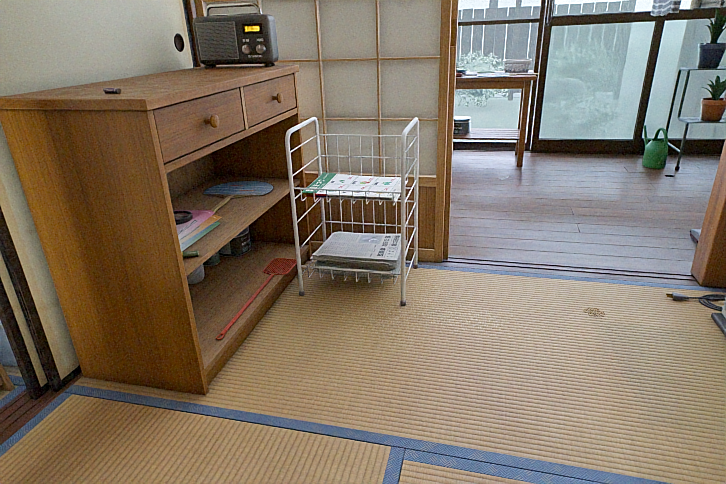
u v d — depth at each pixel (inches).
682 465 42.85
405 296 70.58
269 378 55.18
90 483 43.38
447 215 77.81
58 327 54.18
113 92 44.46
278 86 65.88
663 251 80.85
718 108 115.45
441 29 66.16
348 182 70.82
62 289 51.85
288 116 69.66
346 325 64.31
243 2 72.32
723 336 59.40
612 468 42.74
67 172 45.62
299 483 42.41
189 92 46.01
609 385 52.20
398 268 70.48
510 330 61.95
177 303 48.70
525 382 53.04
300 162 75.87
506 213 99.26
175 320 49.67
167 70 69.13
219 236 56.71
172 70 70.19
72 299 52.08
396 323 64.31
